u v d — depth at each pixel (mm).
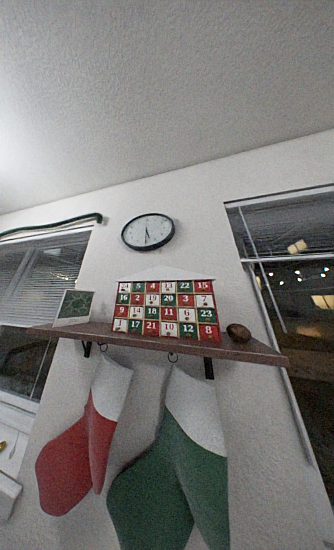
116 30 400
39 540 321
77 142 690
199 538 263
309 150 600
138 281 418
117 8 369
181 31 399
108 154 744
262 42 414
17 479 384
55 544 312
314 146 602
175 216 656
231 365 361
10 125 626
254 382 335
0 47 431
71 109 569
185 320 333
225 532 202
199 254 530
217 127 619
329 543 279
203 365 377
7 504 358
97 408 322
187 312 339
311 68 458
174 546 244
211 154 734
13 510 358
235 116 581
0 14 380
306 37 405
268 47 422
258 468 279
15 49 434
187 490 246
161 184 801
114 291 567
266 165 633
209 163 759
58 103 552
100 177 887
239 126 614
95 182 926
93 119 600
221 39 410
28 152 742
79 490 310
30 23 392
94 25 393
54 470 334
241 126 614
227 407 329
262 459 282
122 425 370
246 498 268
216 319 315
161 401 369
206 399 297
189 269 515
